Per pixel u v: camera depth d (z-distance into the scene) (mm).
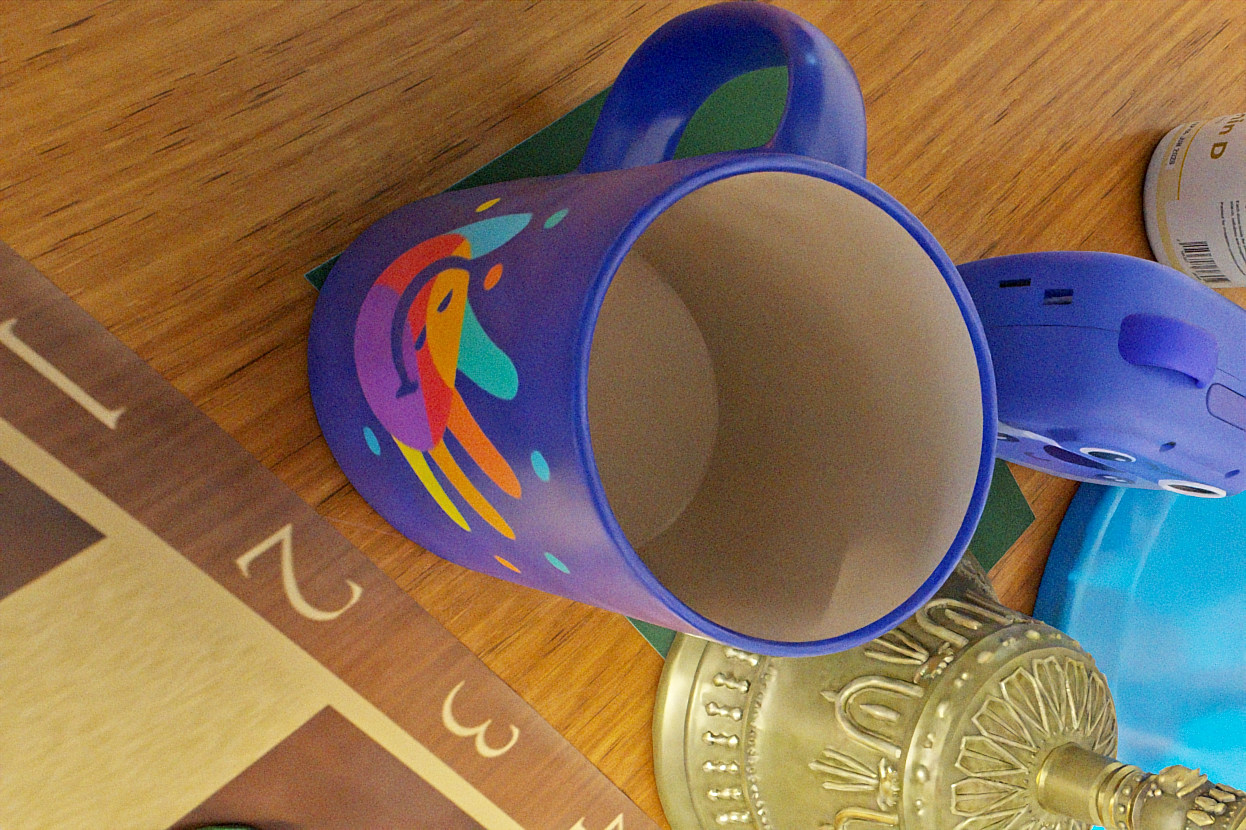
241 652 229
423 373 195
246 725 232
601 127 241
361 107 229
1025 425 295
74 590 211
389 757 250
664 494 275
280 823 239
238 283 220
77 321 206
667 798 294
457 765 260
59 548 209
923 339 228
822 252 225
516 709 267
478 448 188
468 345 185
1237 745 456
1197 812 249
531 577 215
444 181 240
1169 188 383
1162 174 384
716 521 270
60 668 212
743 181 196
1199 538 410
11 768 210
